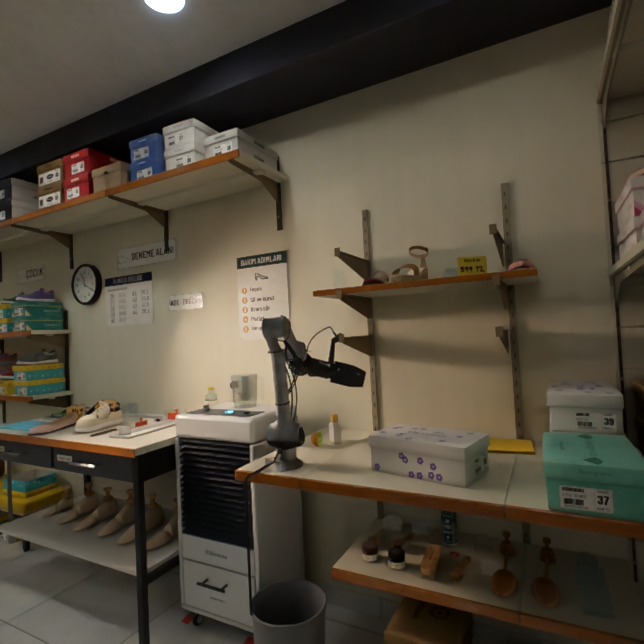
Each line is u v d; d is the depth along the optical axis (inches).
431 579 53.40
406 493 44.00
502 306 63.44
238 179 77.28
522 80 62.29
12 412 125.23
